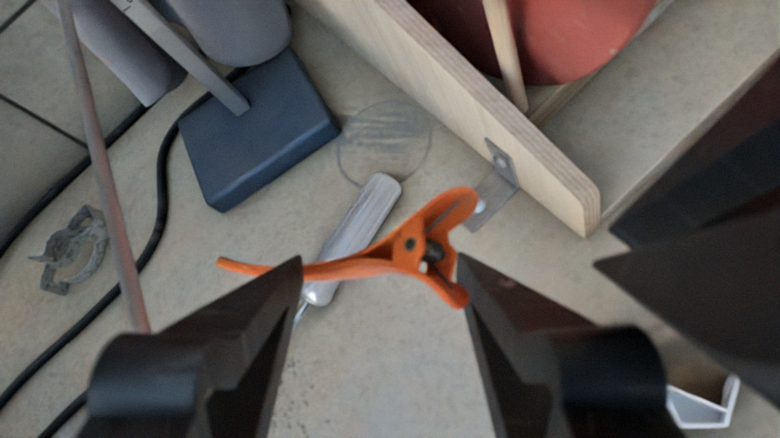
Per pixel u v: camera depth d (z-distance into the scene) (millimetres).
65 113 445
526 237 313
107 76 447
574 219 286
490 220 325
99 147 214
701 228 98
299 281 165
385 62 361
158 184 427
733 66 296
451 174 346
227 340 108
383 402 306
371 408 307
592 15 219
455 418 289
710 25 310
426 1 337
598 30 223
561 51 255
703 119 291
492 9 235
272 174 387
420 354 309
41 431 383
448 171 347
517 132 264
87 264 416
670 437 89
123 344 99
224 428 129
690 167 89
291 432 318
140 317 174
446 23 336
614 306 282
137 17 311
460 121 321
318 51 430
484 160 341
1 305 447
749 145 77
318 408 318
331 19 395
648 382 95
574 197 259
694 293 65
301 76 395
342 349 327
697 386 256
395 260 145
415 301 322
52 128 448
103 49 343
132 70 358
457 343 304
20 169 452
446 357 303
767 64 298
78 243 416
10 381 412
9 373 415
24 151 444
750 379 55
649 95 307
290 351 338
